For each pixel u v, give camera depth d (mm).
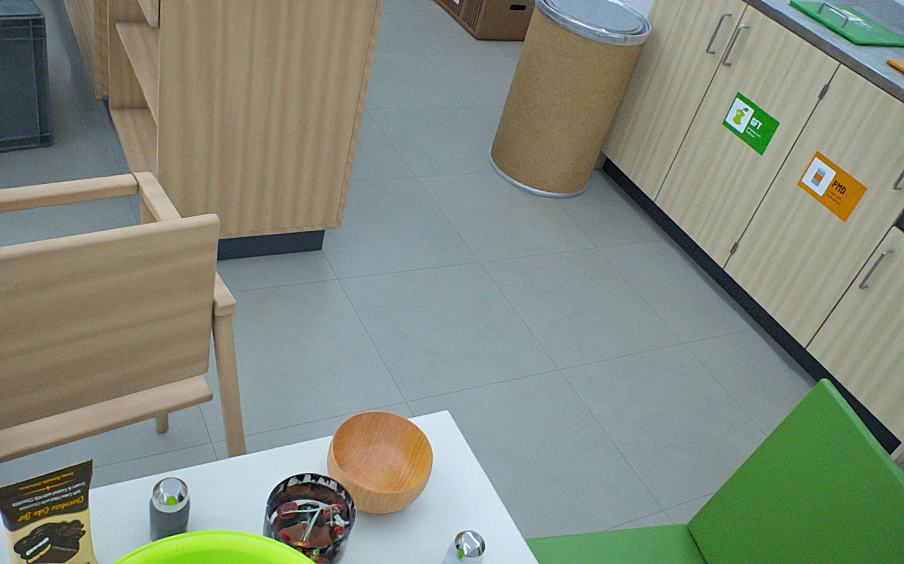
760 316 2766
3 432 1094
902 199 2219
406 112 3329
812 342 2520
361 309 2329
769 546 1234
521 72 2925
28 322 946
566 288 2659
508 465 2018
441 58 3839
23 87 2395
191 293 1064
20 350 965
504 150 3076
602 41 2703
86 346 1019
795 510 1202
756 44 2565
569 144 2952
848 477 1133
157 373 1122
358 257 2511
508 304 2517
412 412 2074
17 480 1662
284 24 1912
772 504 1240
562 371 2339
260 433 1905
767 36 2526
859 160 2313
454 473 1003
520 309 2513
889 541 1067
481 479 1006
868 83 2262
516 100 2968
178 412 1892
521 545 946
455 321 2391
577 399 2264
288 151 2151
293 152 2161
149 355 1092
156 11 1763
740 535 1286
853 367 2409
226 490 905
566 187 3084
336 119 2154
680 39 2833
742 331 2721
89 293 970
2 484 1647
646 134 3032
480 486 998
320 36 1975
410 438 964
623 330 2561
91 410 1156
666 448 2203
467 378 2219
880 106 2240
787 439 1232
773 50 2514
